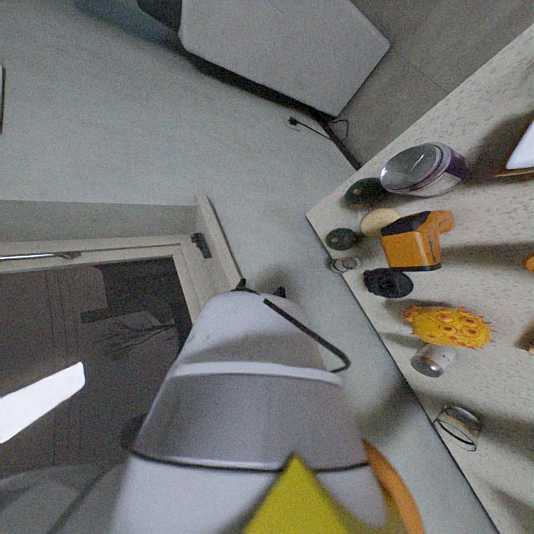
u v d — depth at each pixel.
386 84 0.783
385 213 0.313
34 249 0.359
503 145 0.199
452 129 0.228
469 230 0.238
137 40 0.617
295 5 0.557
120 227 0.393
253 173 0.529
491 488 0.289
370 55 0.741
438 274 0.277
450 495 0.315
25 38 0.410
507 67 0.185
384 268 0.346
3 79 0.339
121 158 0.364
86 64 0.453
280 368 0.051
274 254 0.412
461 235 0.245
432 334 0.239
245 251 0.382
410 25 0.677
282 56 0.672
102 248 0.409
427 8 0.632
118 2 0.695
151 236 0.469
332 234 0.380
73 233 0.371
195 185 0.412
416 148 0.184
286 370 0.051
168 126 0.471
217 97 0.662
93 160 0.336
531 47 0.172
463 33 0.582
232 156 0.525
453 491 0.321
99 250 0.414
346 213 0.387
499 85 0.192
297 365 0.063
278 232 0.453
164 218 0.403
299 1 0.551
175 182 0.392
